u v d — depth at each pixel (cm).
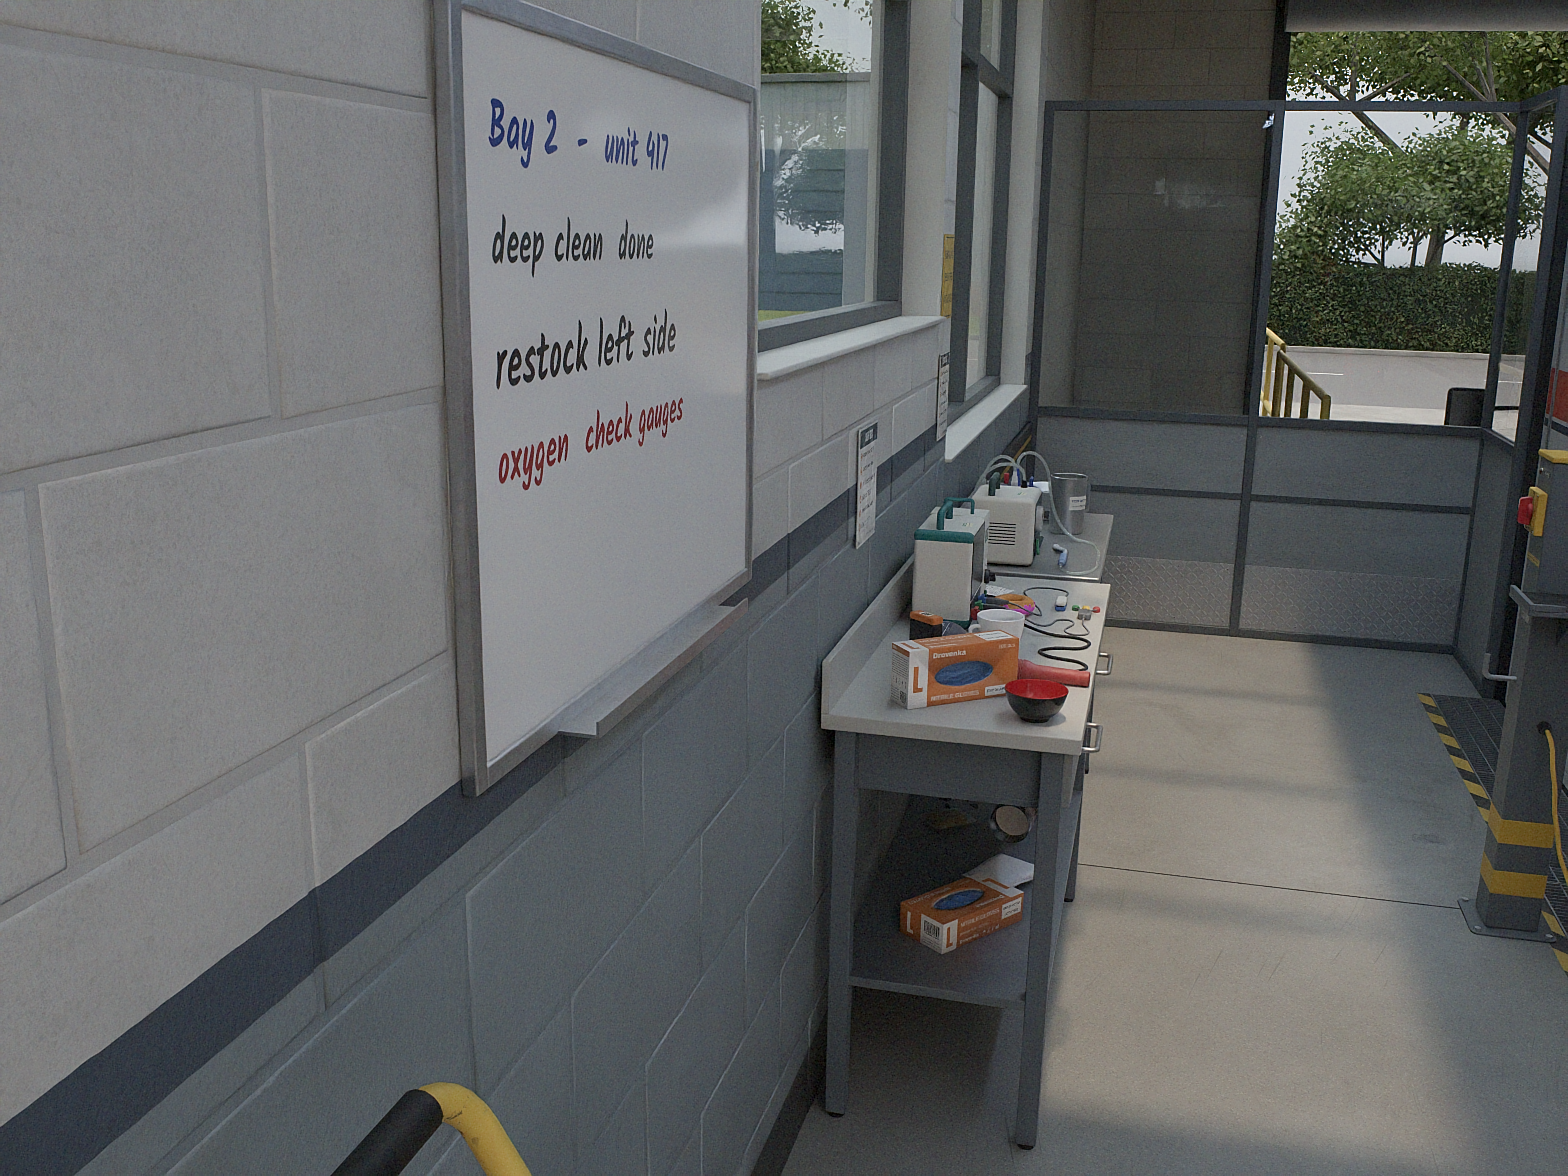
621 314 148.4
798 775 249.1
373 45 101.1
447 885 122.6
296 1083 101.6
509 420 124.7
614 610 153.1
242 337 89.4
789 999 255.6
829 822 277.8
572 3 133.1
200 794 89.1
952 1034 309.2
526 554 130.3
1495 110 551.6
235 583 90.7
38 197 71.9
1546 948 348.3
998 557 374.3
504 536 125.6
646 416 158.0
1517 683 346.9
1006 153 572.9
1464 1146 270.1
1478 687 551.9
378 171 103.1
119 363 78.8
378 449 106.4
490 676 125.0
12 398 71.4
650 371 158.1
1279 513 611.1
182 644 86.0
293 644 97.5
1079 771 363.0
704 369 176.7
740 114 182.8
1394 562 602.7
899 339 311.2
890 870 316.8
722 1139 218.0
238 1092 95.2
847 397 263.8
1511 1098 285.7
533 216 126.1
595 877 157.0
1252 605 622.9
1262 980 332.9
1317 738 498.5
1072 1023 314.0
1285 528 611.9
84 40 74.3
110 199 77.0
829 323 287.9
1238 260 896.7
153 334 81.3
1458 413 657.8
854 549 281.2
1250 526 615.7
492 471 122.3
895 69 347.0
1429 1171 262.7
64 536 75.8
